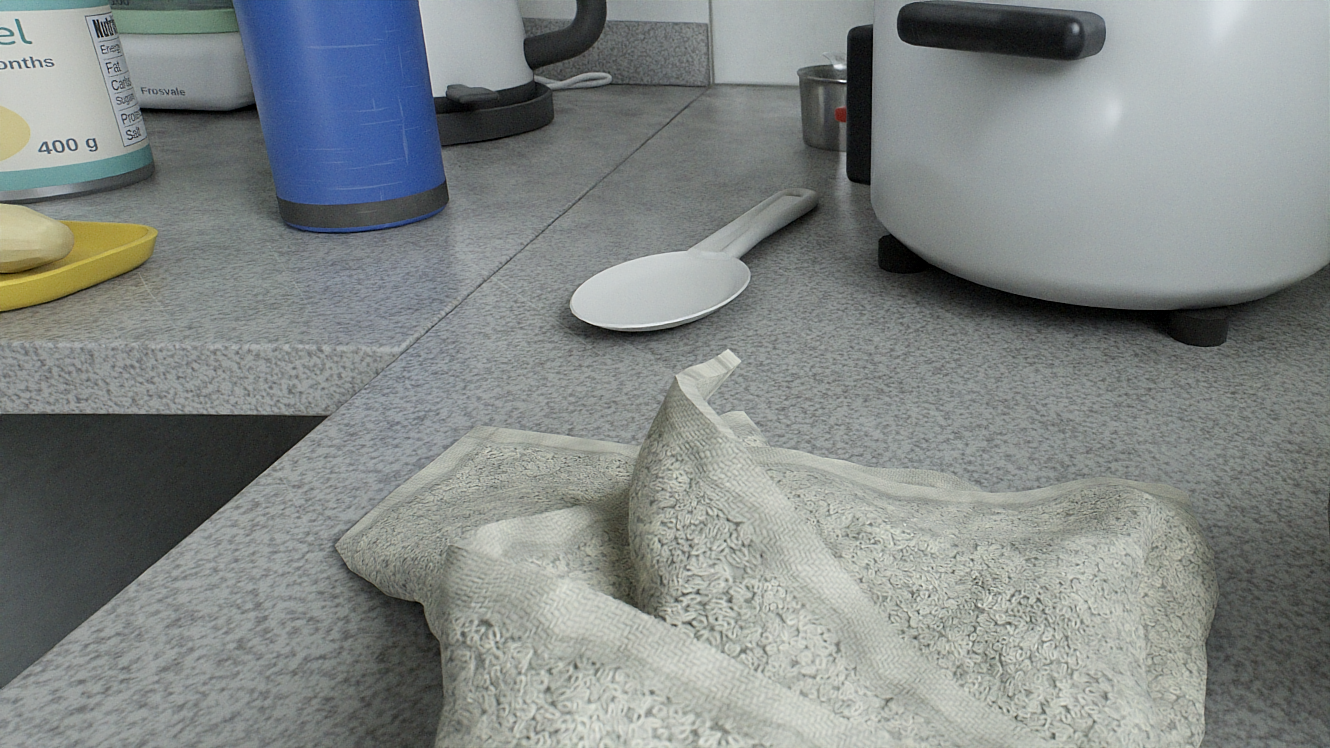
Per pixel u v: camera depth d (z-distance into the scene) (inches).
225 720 6.94
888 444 11.02
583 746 4.71
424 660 7.54
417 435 10.80
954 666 6.18
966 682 6.06
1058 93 12.70
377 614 8.02
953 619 6.55
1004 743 5.40
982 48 11.85
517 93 26.11
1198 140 12.66
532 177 21.71
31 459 21.02
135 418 23.73
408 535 8.12
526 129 25.99
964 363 13.17
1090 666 6.10
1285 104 12.80
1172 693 6.81
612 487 9.30
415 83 17.64
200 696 7.15
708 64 34.46
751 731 4.95
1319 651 8.01
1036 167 13.18
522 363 12.65
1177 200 12.95
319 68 16.30
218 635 7.74
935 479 9.50
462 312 14.19
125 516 23.53
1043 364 13.23
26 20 17.80
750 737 4.92
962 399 12.15
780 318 14.44
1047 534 7.83
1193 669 7.10
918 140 14.45
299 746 6.74
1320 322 15.06
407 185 17.78
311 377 13.07
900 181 15.11
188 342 12.89
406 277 15.47
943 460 10.73
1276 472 10.72
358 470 10.07
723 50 34.66
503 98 25.58
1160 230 13.10
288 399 13.17
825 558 6.19
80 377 12.93
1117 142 12.72
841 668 5.76
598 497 8.69
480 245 17.11
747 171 22.93
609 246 17.31
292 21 15.96
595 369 12.56
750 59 34.82
